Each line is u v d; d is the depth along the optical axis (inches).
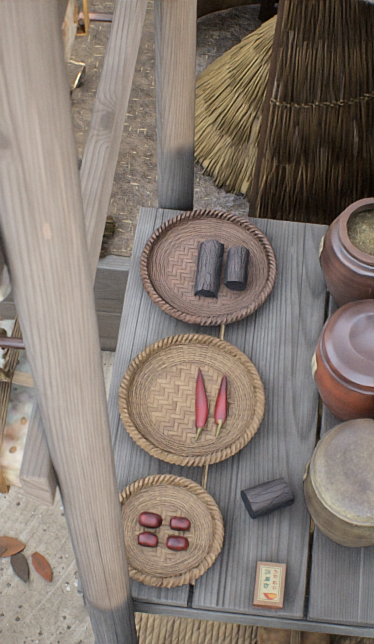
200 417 67.12
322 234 74.32
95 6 108.03
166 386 68.51
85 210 47.98
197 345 69.47
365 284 66.40
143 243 73.94
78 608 93.98
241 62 93.82
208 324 69.85
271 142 84.84
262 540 64.10
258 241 73.09
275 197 88.35
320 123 83.85
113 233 94.97
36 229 27.94
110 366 105.16
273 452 66.75
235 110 94.05
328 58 80.01
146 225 74.63
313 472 59.45
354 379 61.58
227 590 62.66
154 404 67.92
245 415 67.40
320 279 72.62
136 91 102.62
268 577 62.25
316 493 59.05
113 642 61.86
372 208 67.87
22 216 27.45
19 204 27.04
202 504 64.44
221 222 73.96
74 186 27.58
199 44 105.46
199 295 71.64
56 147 25.74
